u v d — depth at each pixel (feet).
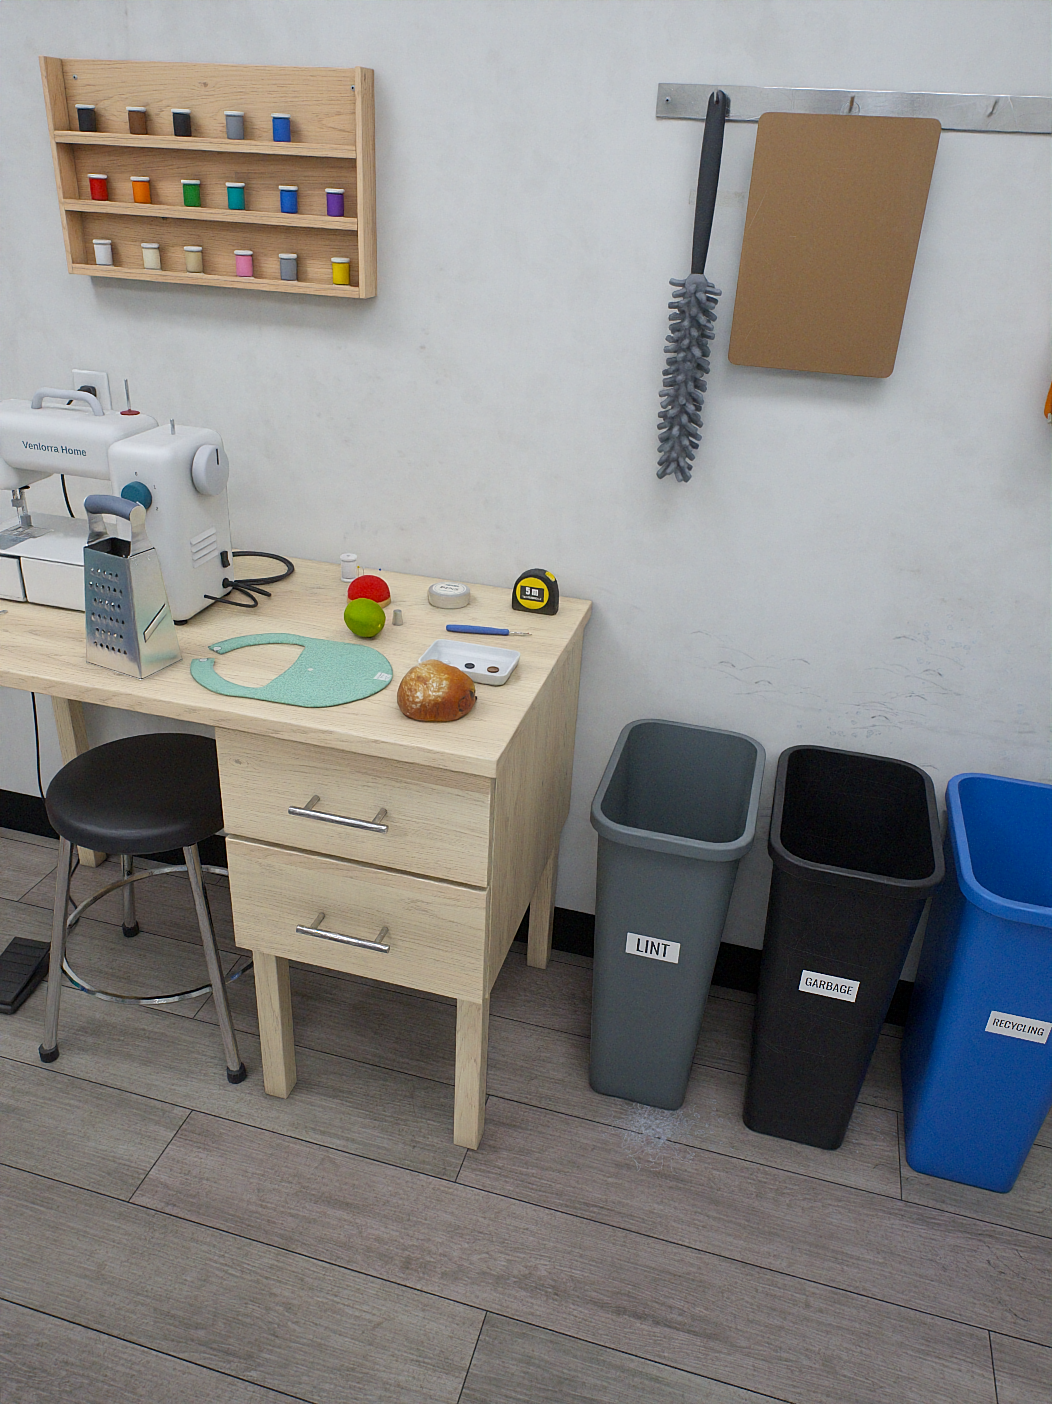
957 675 5.434
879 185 4.500
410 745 4.291
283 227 5.352
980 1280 4.968
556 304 5.179
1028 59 4.270
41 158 5.566
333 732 4.366
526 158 4.932
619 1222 5.151
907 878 5.342
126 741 5.954
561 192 4.954
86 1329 4.570
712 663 5.771
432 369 5.487
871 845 5.830
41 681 4.679
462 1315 4.703
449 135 4.979
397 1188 5.263
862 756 5.647
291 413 5.807
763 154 4.567
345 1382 4.424
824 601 5.455
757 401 5.120
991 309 4.685
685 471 5.174
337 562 6.132
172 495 4.897
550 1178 5.356
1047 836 5.543
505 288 5.212
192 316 5.719
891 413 4.981
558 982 6.634
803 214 4.624
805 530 5.325
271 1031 5.514
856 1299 4.855
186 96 5.203
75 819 5.263
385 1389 4.407
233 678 4.738
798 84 4.518
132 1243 4.935
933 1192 5.387
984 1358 4.640
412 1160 5.413
